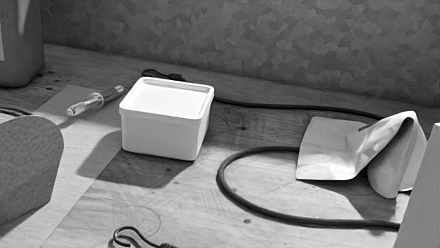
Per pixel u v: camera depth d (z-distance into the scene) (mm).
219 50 1053
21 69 916
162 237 616
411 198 380
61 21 1108
